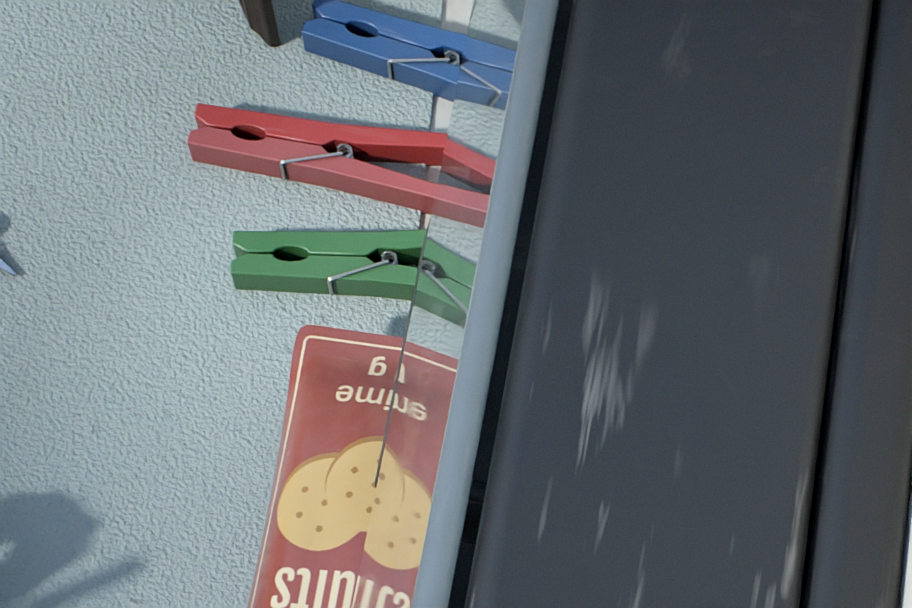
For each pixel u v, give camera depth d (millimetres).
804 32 260
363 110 554
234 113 542
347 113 553
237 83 555
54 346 525
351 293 533
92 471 514
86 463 514
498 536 227
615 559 230
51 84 552
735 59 256
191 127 550
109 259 535
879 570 237
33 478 512
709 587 231
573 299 239
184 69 556
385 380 501
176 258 536
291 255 533
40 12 560
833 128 256
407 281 527
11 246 535
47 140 546
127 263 535
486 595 225
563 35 447
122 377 523
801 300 247
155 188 543
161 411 520
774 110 255
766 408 241
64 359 524
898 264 252
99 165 544
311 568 469
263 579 475
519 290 423
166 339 527
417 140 542
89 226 538
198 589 504
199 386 523
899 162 257
